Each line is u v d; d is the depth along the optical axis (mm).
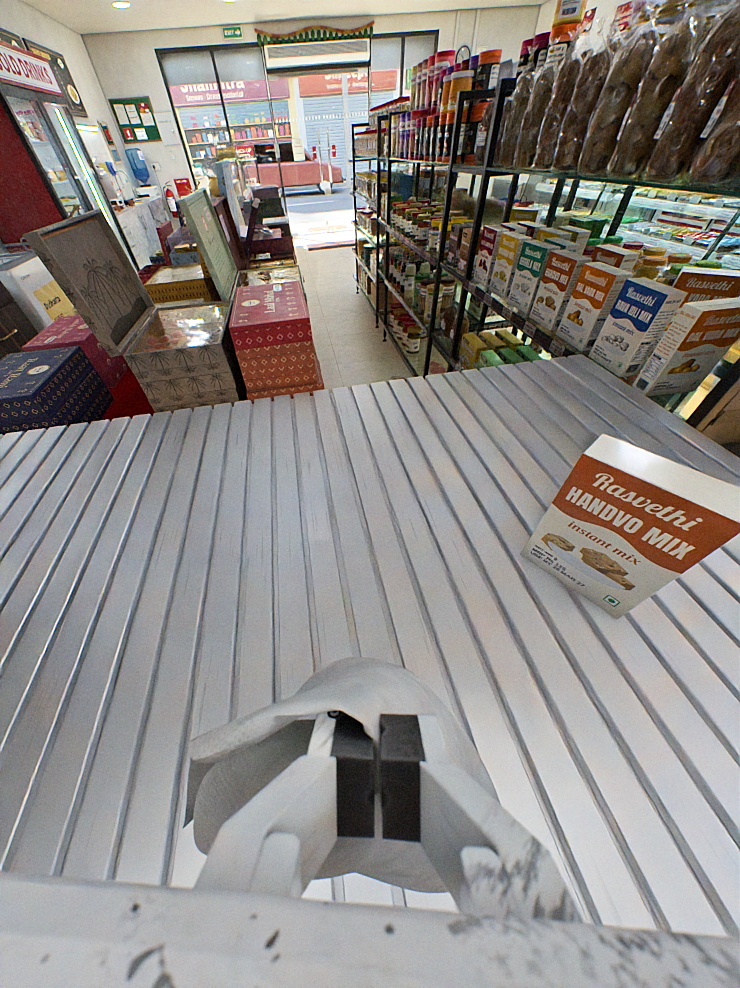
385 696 100
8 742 348
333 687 97
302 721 150
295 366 886
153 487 594
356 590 435
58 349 1047
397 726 78
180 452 674
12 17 3559
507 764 307
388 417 699
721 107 561
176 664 385
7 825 299
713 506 267
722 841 267
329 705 80
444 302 2088
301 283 1263
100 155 4901
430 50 5606
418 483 562
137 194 5979
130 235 4308
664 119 649
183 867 275
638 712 328
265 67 5340
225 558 482
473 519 503
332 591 436
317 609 421
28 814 311
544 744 316
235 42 5123
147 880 271
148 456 657
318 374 963
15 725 357
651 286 729
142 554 495
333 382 2648
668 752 306
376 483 568
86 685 376
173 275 1418
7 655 406
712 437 688
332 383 2638
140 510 557
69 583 468
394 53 5572
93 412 1077
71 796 310
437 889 210
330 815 68
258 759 125
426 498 538
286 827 57
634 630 381
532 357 1402
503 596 418
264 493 567
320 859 65
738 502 268
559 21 1029
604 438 332
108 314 817
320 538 496
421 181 2758
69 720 353
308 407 744
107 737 340
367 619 408
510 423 660
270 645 394
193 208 985
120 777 318
